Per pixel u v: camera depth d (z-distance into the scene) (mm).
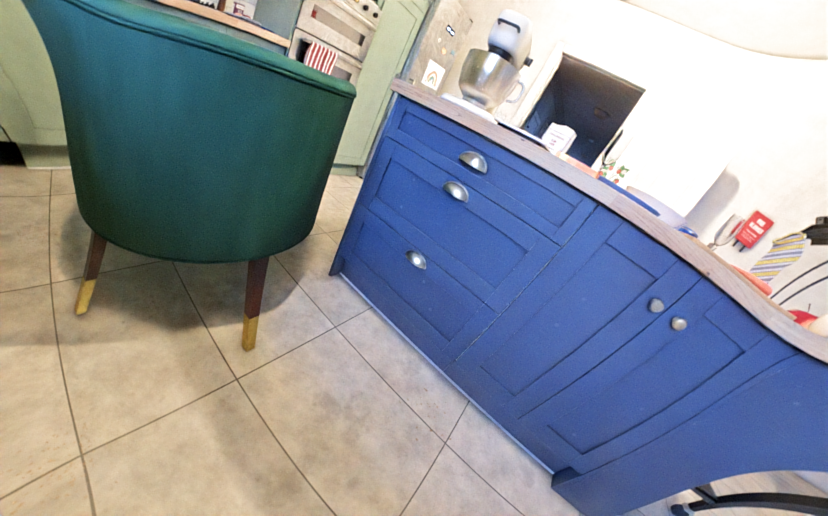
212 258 595
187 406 575
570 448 734
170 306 759
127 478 388
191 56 341
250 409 647
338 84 560
